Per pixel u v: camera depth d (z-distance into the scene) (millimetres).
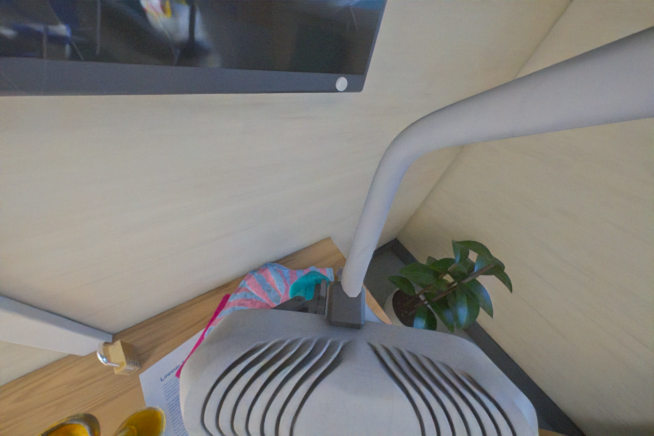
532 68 569
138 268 311
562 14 502
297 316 60
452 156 775
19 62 102
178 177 250
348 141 381
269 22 146
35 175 179
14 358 297
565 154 562
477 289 586
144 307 381
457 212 863
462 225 861
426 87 400
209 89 153
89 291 291
